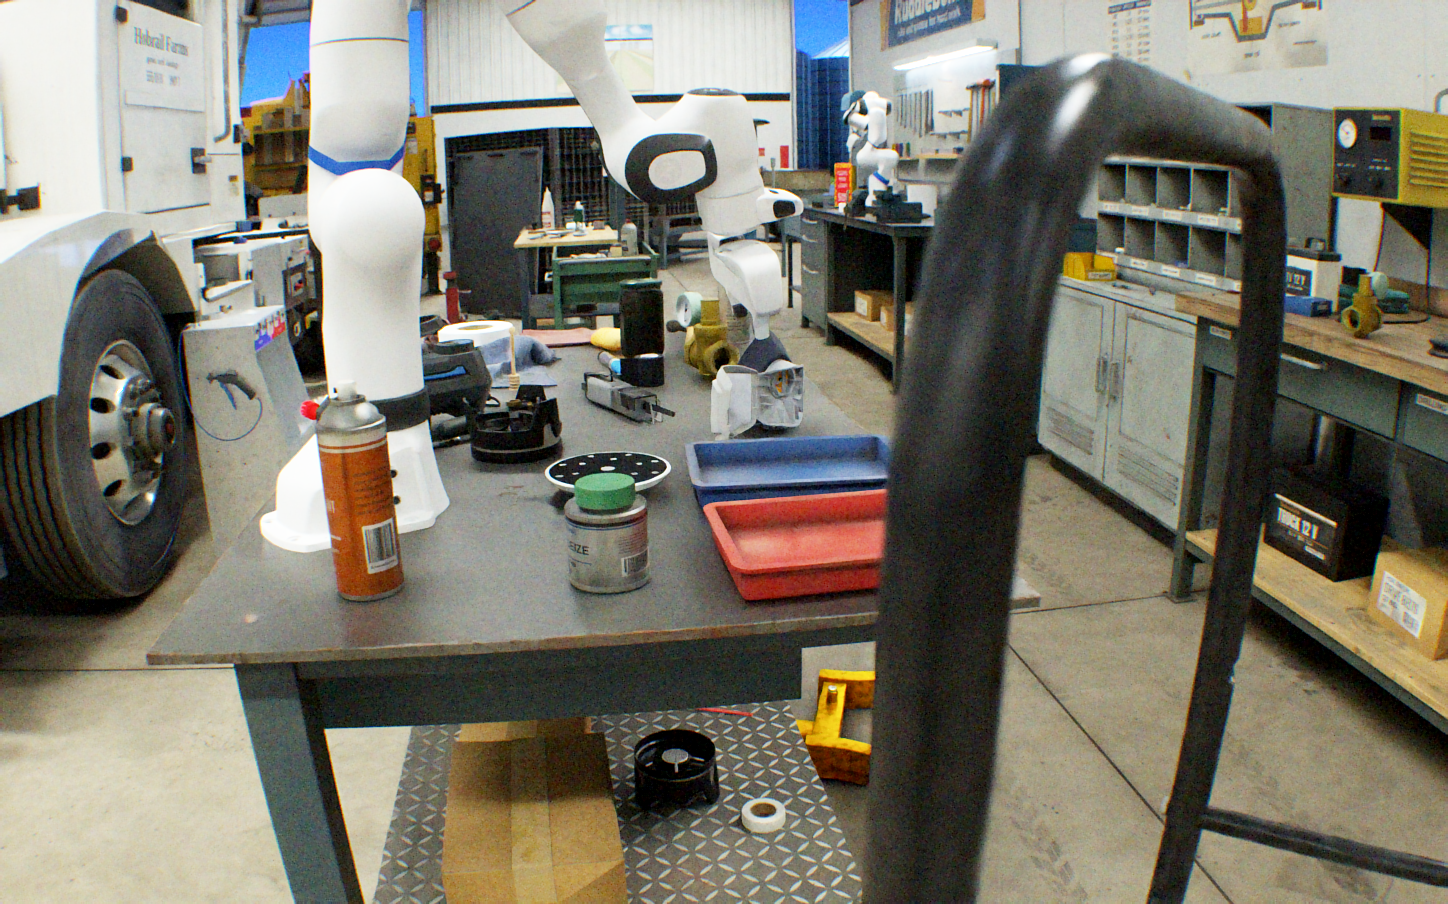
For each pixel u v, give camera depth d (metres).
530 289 5.870
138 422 2.910
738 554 0.934
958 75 5.976
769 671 1.104
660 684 1.091
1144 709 2.312
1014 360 0.200
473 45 20.904
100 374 2.819
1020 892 1.725
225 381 2.974
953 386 0.200
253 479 3.100
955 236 0.206
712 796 1.544
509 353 1.928
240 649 0.826
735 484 1.131
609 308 5.225
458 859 1.168
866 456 1.316
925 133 6.670
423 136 10.066
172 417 3.033
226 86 4.052
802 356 6.600
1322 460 3.079
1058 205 0.207
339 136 1.039
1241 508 0.607
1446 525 2.499
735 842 1.453
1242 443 0.598
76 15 2.803
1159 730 2.216
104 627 2.807
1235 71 3.319
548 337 2.269
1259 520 0.609
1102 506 3.718
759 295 1.277
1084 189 0.216
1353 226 2.814
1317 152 2.797
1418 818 1.759
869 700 2.390
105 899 1.642
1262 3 3.083
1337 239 2.902
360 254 0.988
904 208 5.407
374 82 1.004
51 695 2.384
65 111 2.889
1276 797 1.911
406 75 1.042
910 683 0.214
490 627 0.875
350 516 0.902
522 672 1.066
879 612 0.221
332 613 0.900
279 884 1.749
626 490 0.933
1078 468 3.875
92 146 2.939
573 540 0.939
